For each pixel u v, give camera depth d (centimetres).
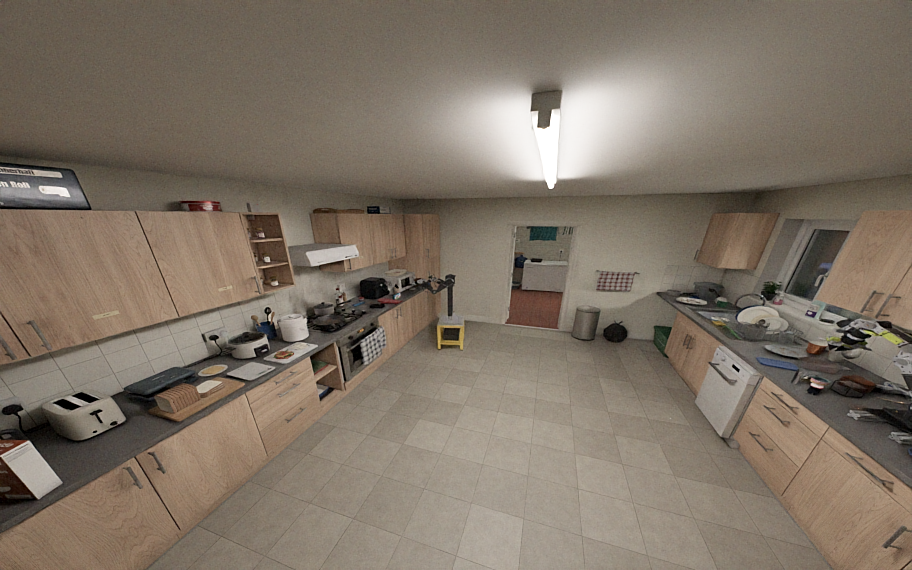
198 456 150.9
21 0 34.0
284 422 201.7
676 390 285.5
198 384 170.4
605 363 337.9
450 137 93.4
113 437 129.6
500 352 365.6
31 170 116.5
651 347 378.8
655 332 384.8
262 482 187.4
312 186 245.4
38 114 71.8
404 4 34.7
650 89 58.2
